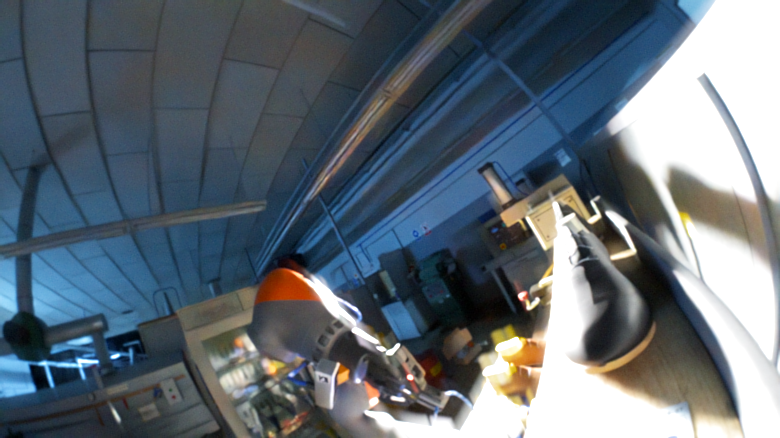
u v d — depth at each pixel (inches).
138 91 48.44
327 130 129.33
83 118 37.77
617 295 5.73
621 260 10.36
